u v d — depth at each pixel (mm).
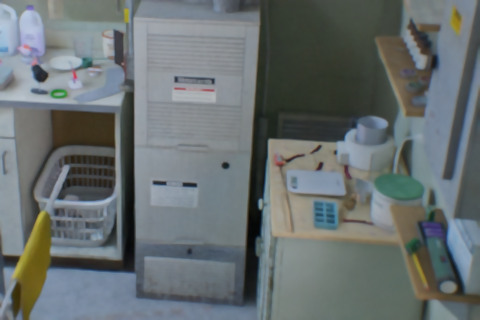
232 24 2944
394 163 2917
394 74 2541
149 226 3375
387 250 2512
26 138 3563
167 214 3339
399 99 2383
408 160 2916
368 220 2578
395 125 3175
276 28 3694
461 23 1902
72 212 3609
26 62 3674
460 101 1903
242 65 3007
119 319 3423
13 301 1884
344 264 2553
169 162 3229
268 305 2690
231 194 3261
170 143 3190
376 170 2859
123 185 3567
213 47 2995
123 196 3587
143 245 3417
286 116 3839
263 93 3843
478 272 2040
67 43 3822
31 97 3325
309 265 2570
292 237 2532
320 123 3837
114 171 4050
